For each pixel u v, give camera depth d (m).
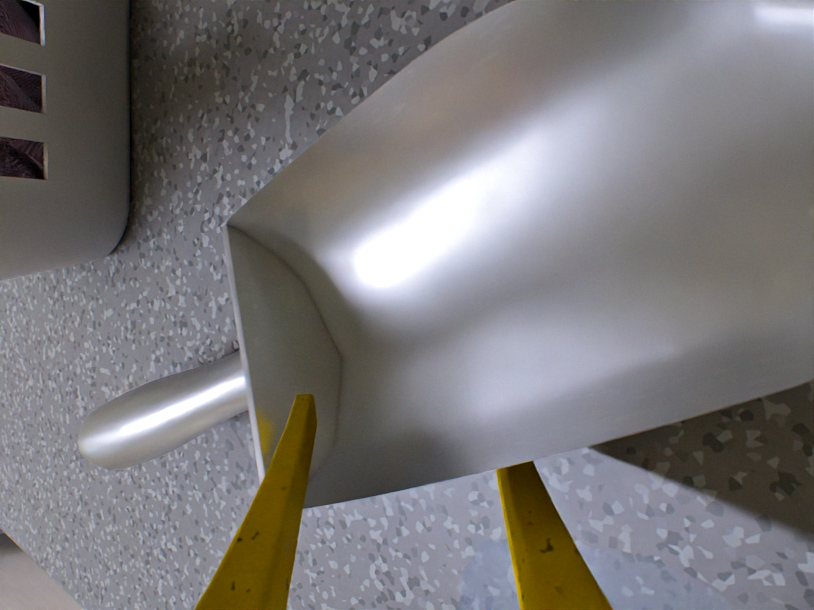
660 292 0.102
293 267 0.156
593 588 0.084
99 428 0.170
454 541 0.145
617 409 0.091
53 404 0.272
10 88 0.206
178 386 0.157
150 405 0.160
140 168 0.212
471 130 0.119
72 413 0.261
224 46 0.179
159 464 0.223
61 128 0.188
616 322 0.106
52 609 1.608
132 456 0.170
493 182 0.124
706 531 0.111
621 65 0.105
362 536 0.164
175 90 0.195
